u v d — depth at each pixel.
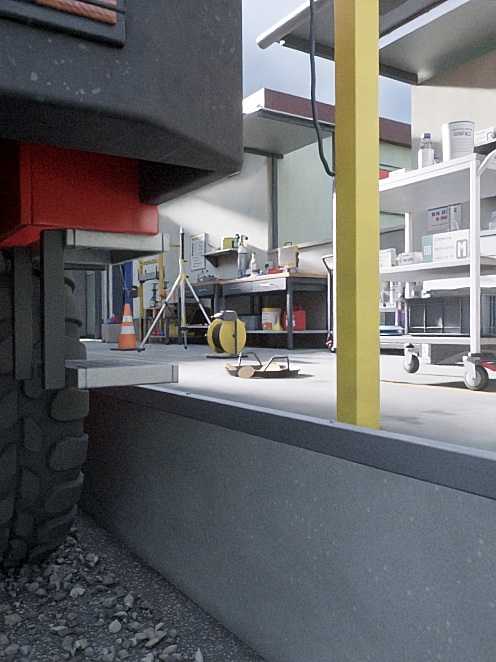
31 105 0.678
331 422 1.182
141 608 1.604
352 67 1.294
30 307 1.406
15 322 1.389
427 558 0.968
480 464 0.883
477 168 2.236
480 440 1.310
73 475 1.670
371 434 1.071
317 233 8.002
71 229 1.177
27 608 1.606
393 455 1.027
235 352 4.773
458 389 2.345
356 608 1.109
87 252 1.507
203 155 0.882
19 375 1.394
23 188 1.104
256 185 7.763
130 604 1.611
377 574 1.063
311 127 6.408
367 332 1.310
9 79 0.650
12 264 1.396
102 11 0.687
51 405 1.565
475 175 2.233
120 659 1.353
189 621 1.542
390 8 1.394
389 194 2.708
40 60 0.667
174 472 1.746
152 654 1.362
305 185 7.887
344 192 1.321
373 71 1.314
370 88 1.309
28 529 1.646
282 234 7.694
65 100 0.684
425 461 0.969
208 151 0.869
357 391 1.297
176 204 9.715
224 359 4.588
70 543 2.074
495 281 4.125
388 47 4.968
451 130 2.342
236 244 7.966
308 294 6.896
